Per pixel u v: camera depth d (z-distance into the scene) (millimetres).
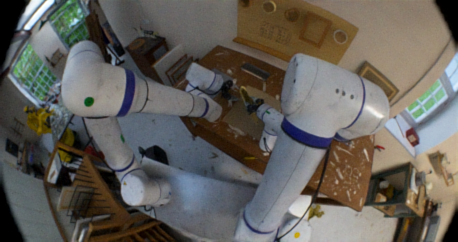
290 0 653
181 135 1896
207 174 1680
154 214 717
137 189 529
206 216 730
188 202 763
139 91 303
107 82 210
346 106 206
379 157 1168
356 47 638
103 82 201
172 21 1363
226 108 1043
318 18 640
